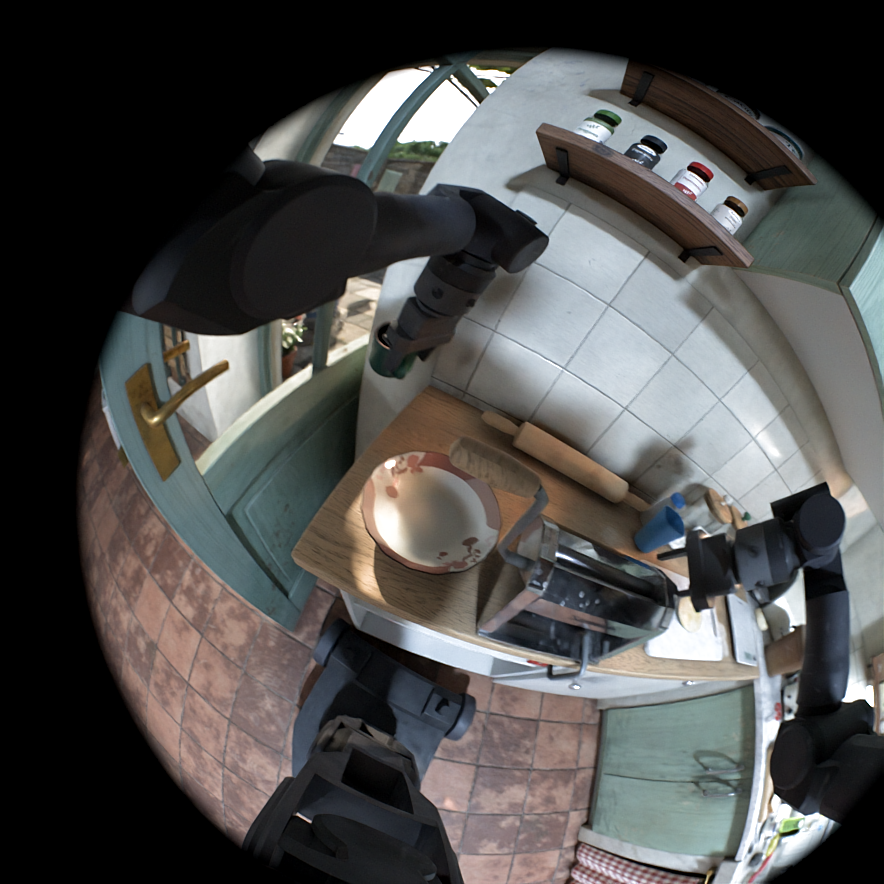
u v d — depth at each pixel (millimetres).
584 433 587
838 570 193
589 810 733
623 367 467
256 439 329
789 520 259
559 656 334
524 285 384
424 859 68
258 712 454
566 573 247
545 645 334
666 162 161
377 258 122
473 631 311
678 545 619
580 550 285
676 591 316
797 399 405
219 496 265
